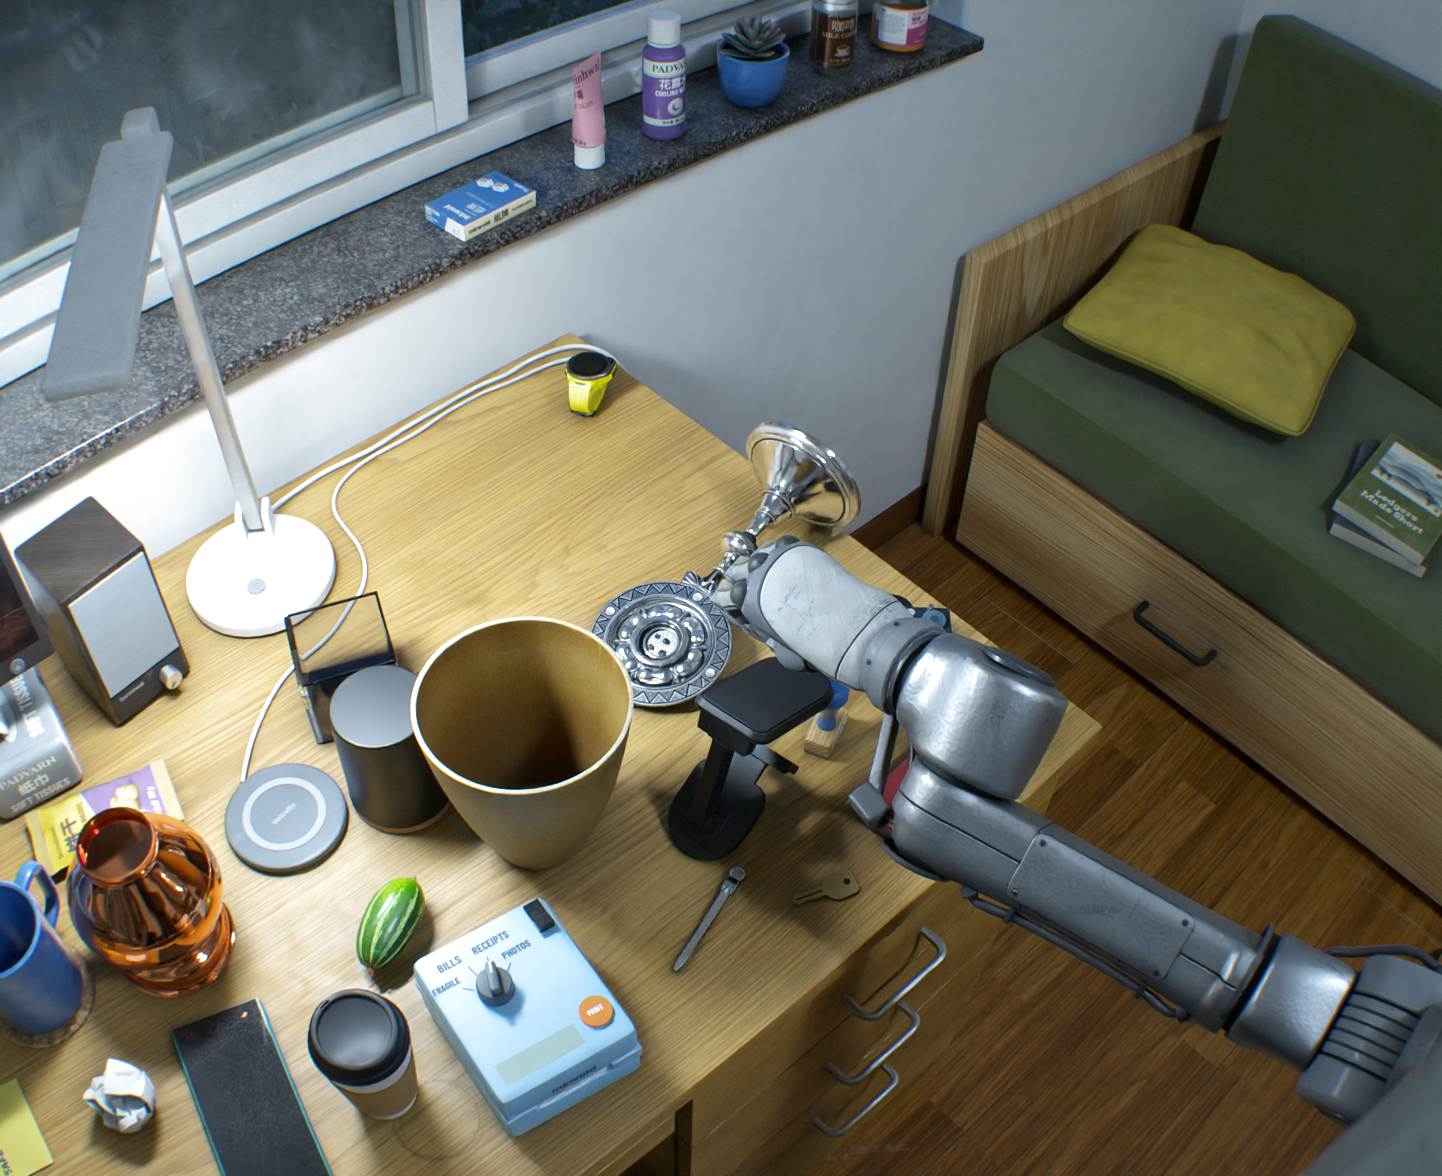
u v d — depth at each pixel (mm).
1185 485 1803
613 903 970
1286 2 2067
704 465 1292
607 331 1499
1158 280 1921
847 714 1094
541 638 957
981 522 2176
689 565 1203
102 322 680
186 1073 846
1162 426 1869
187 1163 806
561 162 1355
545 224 1295
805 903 974
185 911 841
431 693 923
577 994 844
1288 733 1861
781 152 1526
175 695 1084
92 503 1016
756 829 1018
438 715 938
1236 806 1924
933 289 1940
